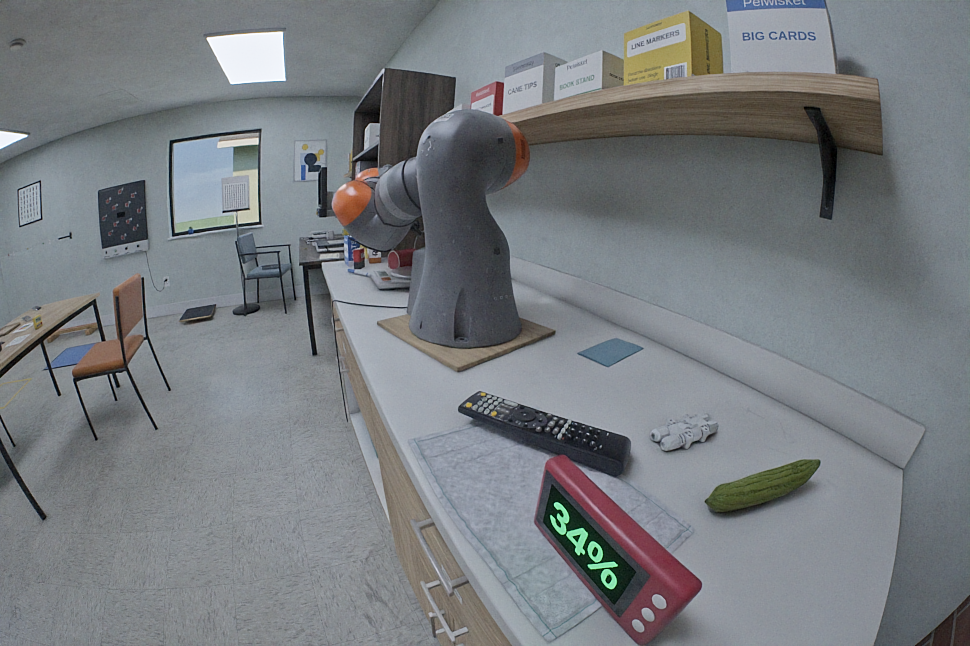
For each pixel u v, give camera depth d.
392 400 0.493
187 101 2.368
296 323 3.158
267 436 1.610
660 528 0.287
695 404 0.509
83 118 1.520
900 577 0.218
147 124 2.291
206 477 1.238
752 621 0.171
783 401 0.497
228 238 3.324
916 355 0.274
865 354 0.363
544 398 0.523
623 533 0.198
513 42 1.042
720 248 0.604
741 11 0.304
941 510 0.184
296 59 2.138
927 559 0.178
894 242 0.294
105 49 0.829
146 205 2.628
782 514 0.275
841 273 0.392
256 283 3.670
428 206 0.610
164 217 2.806
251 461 1.414
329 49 2.068
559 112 0.619
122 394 1.627
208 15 1.093
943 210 0.198
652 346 0.735
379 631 0.795
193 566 0.805
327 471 1.455
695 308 0.678
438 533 0.440
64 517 0.642
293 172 3.462
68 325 2.303
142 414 1.509
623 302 0.833
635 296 0.821
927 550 0.185
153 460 1.215
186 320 2.889
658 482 0.352
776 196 0.477
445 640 0.628
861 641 0.098
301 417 1.813
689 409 0.496
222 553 0.909
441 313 0.655
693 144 0.604
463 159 0.551
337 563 1.014
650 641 0.172
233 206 2.981
